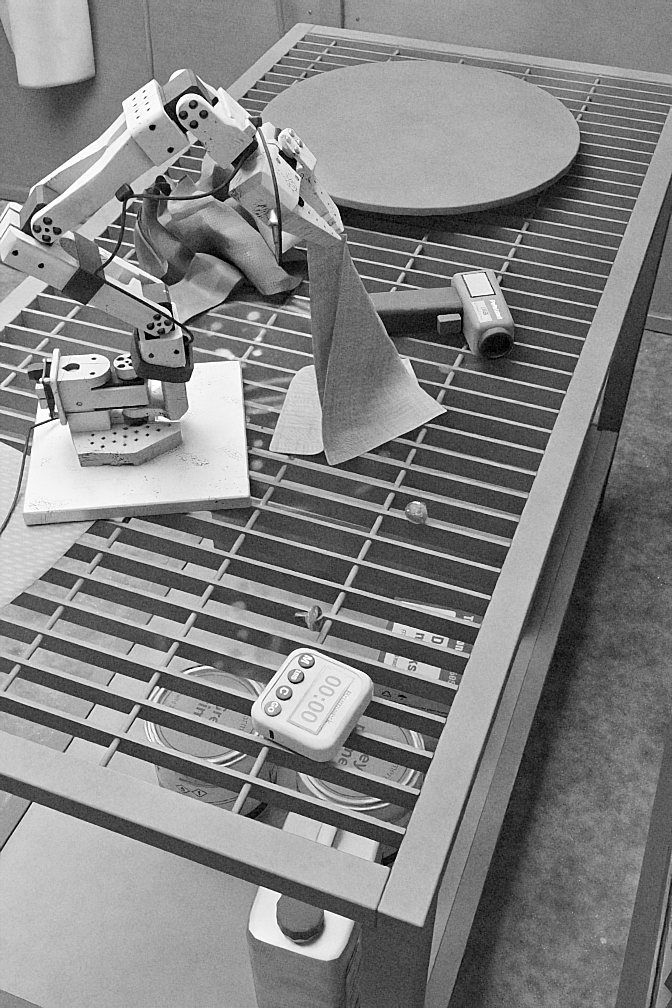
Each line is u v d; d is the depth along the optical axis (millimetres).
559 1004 1437
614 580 1973
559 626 1605
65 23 2496
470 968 1471
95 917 1296
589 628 1893
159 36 2493
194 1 2403
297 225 807
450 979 1236
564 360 1049
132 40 2526
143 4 2210
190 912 1300
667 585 1964
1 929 1286
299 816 1110
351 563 854
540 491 911
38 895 1316
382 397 983
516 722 1484
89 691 774
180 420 953
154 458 917
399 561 878
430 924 689
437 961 1251
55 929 1286
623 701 1783
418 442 959
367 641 815
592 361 1040
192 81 734
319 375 907
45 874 1335
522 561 854
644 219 1230
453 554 1536
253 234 1088
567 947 1491
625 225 1222
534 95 1375
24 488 914
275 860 674
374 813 1231
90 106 2694
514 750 1452
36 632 806
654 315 2496
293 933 1001
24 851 1358
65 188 792
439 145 1278
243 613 1633
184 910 1301
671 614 1915
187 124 735
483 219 1248
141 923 1290
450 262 1164
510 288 1157
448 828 689
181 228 1083
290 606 820
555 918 1521
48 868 1341
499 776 1424
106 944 1272
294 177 792
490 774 1432
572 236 1222
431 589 840
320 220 820
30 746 735
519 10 2161
